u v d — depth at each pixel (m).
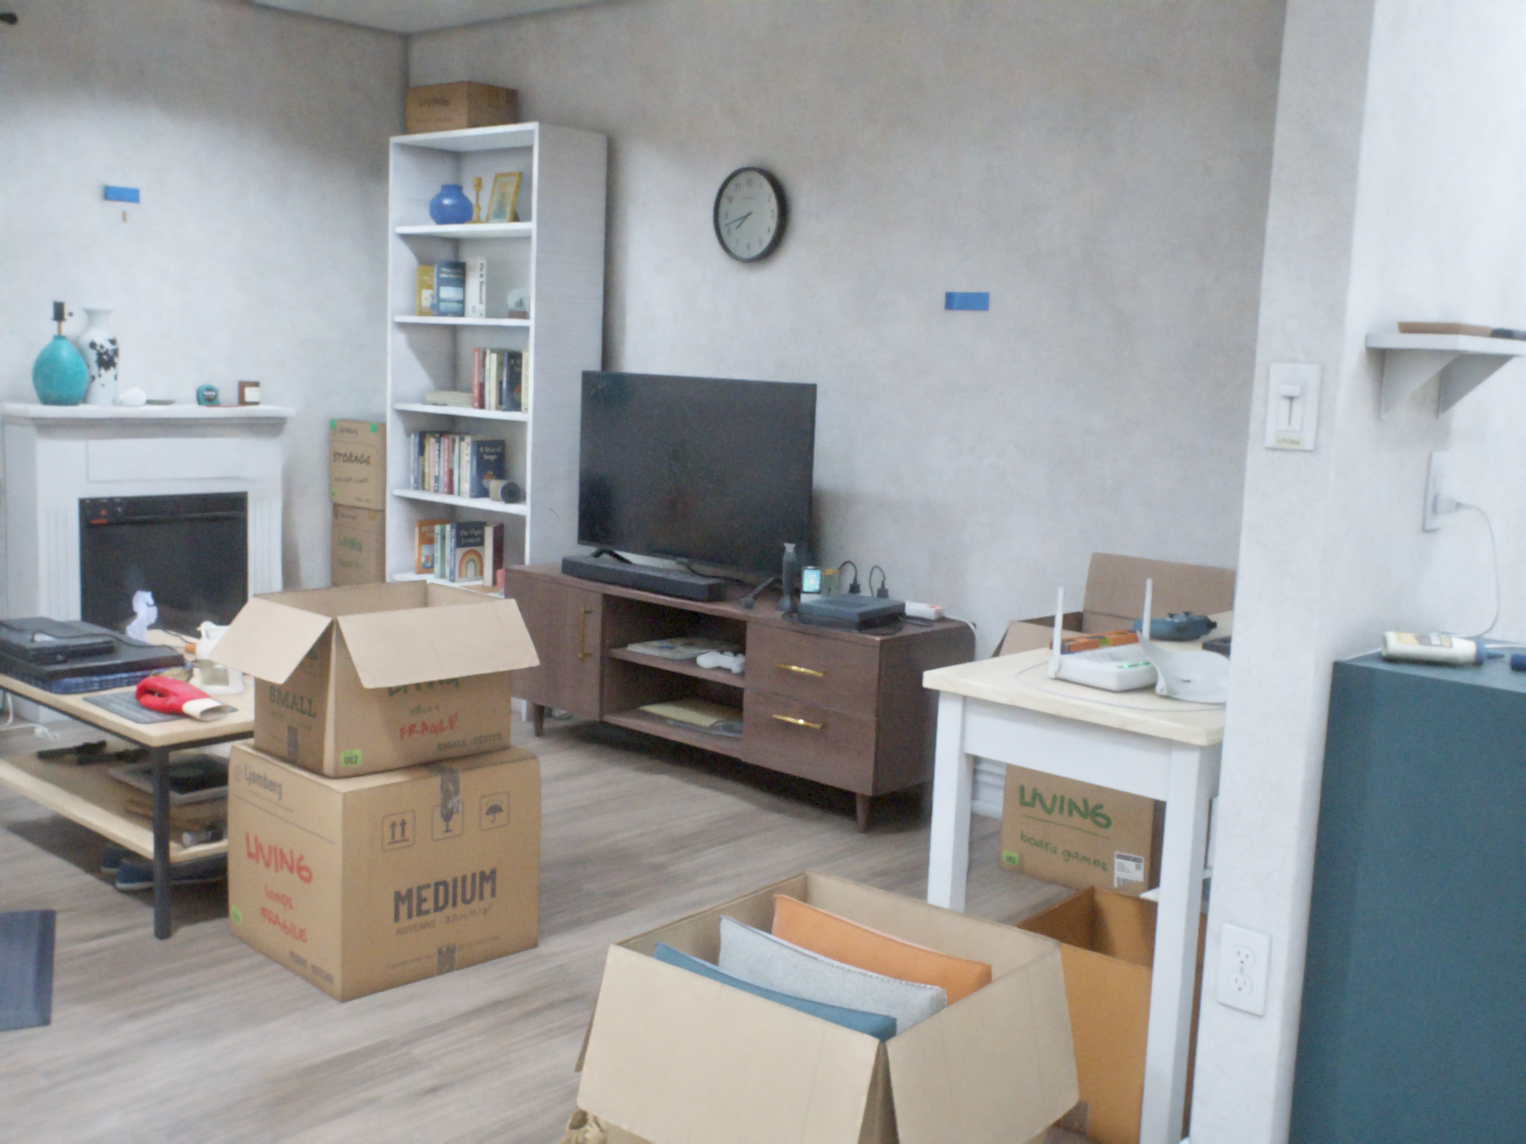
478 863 3.158
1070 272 4.115
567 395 5.209
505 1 5.267
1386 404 2.172
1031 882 3.846
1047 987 2.271
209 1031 2.840
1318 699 2.140
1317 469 2.091
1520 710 2.000
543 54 5.425
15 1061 2.693
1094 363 4.088
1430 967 2.101
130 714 3.294
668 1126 2.114
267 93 5.542
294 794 3.050
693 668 4.512
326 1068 2.716
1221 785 2.218
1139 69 3.941
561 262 5.121
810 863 3.918
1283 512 2.127
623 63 5.166
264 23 5.502
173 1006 2.938
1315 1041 2.216
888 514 4.575
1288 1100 2.240
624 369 5.272
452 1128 2.529
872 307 4.557
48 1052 2.732
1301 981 2.221
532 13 5.441
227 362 5.558
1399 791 2.111
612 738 5.076
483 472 5.478
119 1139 2.451
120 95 5.165
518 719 5.277
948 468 4.421
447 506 5.868
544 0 5.226
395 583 3.393
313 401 5.828
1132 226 3.986
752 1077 2.052
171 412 5.112
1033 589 4.264
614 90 5.204
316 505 5.892
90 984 3.019
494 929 3.209
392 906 3.028
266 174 5.578
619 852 3.939
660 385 4.796
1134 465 4.033
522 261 5.519
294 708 3.075
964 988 2.235
